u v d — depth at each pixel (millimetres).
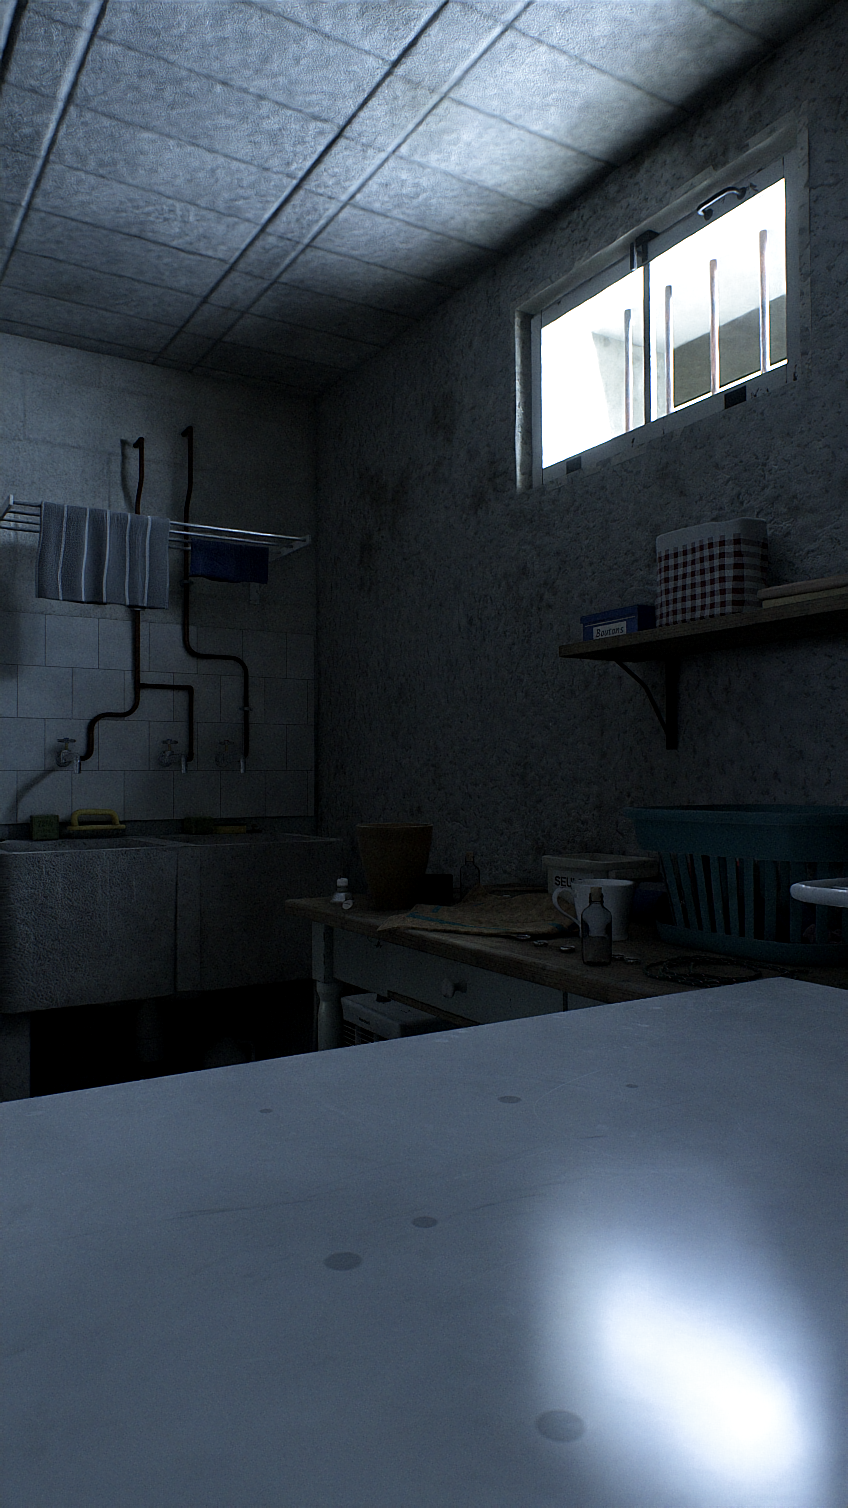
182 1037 3045
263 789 3189
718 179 1867
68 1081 2610
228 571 2894
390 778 2884
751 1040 664
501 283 2431
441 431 2657
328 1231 387
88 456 2937
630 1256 366
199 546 2853
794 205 1739
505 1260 363
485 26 1681
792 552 1692
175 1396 284
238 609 3170
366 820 3005
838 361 1623
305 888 2654
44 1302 336
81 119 1912
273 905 2607
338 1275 353
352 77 1801
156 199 2177
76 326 2783
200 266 2462
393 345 2881
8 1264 362
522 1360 301
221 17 1658
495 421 2446
